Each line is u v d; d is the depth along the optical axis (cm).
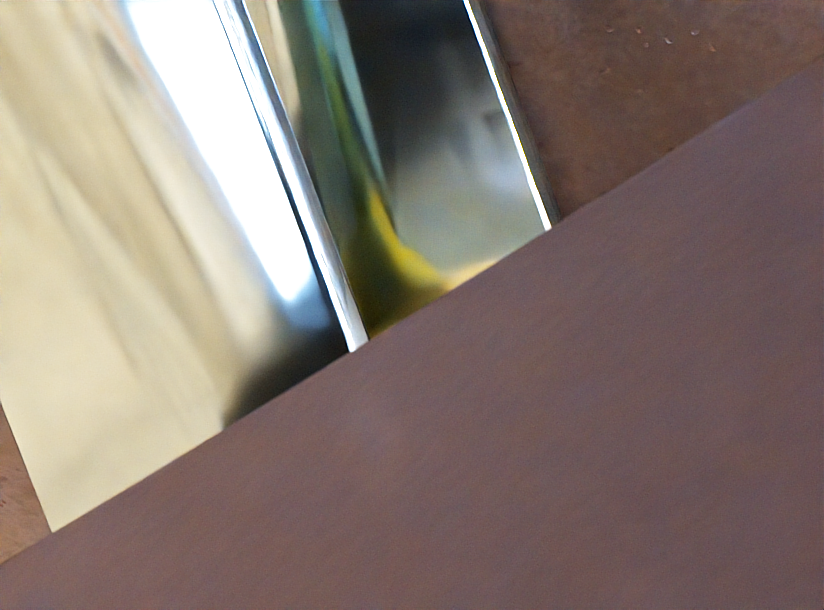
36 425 10.7
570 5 12.5
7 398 10.8
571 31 12.6
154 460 10.4
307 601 5.1
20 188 10.4
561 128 13.2
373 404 5.7
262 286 9.7
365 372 5.9
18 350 10.7
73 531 6.4
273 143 9.5
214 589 5.5
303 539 5.4
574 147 13.3
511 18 12.7
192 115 9.7
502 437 5.1
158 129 9.8
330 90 12.1
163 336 10.1
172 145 9.8
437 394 5.5
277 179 9.5
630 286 5.2
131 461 10.5
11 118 10.3
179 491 6.1
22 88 10.2
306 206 9.6
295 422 5.9
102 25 9.8
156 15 9.7
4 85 10.3
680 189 5.4
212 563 5.6
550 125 13.2
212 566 5.6
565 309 5.3
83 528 6.3
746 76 12.5
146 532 6.0
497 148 11.6
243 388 10.0
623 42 12.6
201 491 6.0
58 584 6.2
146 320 10.2
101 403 10.5
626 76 12.8
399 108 11.9
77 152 10.1
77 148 10.1
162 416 10.3
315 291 9.6
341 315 9.6
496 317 5.6
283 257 9.6
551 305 5.4
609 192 5.7
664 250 5.2
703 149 5.5
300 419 5.9
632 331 5.0
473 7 11.5
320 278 9.6
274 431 6.0
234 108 9.6
